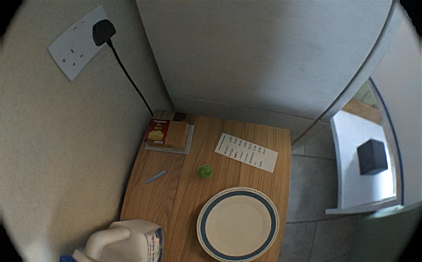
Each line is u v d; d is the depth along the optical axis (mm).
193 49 327
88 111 214
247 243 249
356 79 243
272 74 345
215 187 322
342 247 618
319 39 210
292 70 313
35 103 91
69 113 167
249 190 299
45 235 71
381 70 372
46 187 111
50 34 77
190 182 330
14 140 53
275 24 222
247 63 335
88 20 134
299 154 1123
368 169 649
